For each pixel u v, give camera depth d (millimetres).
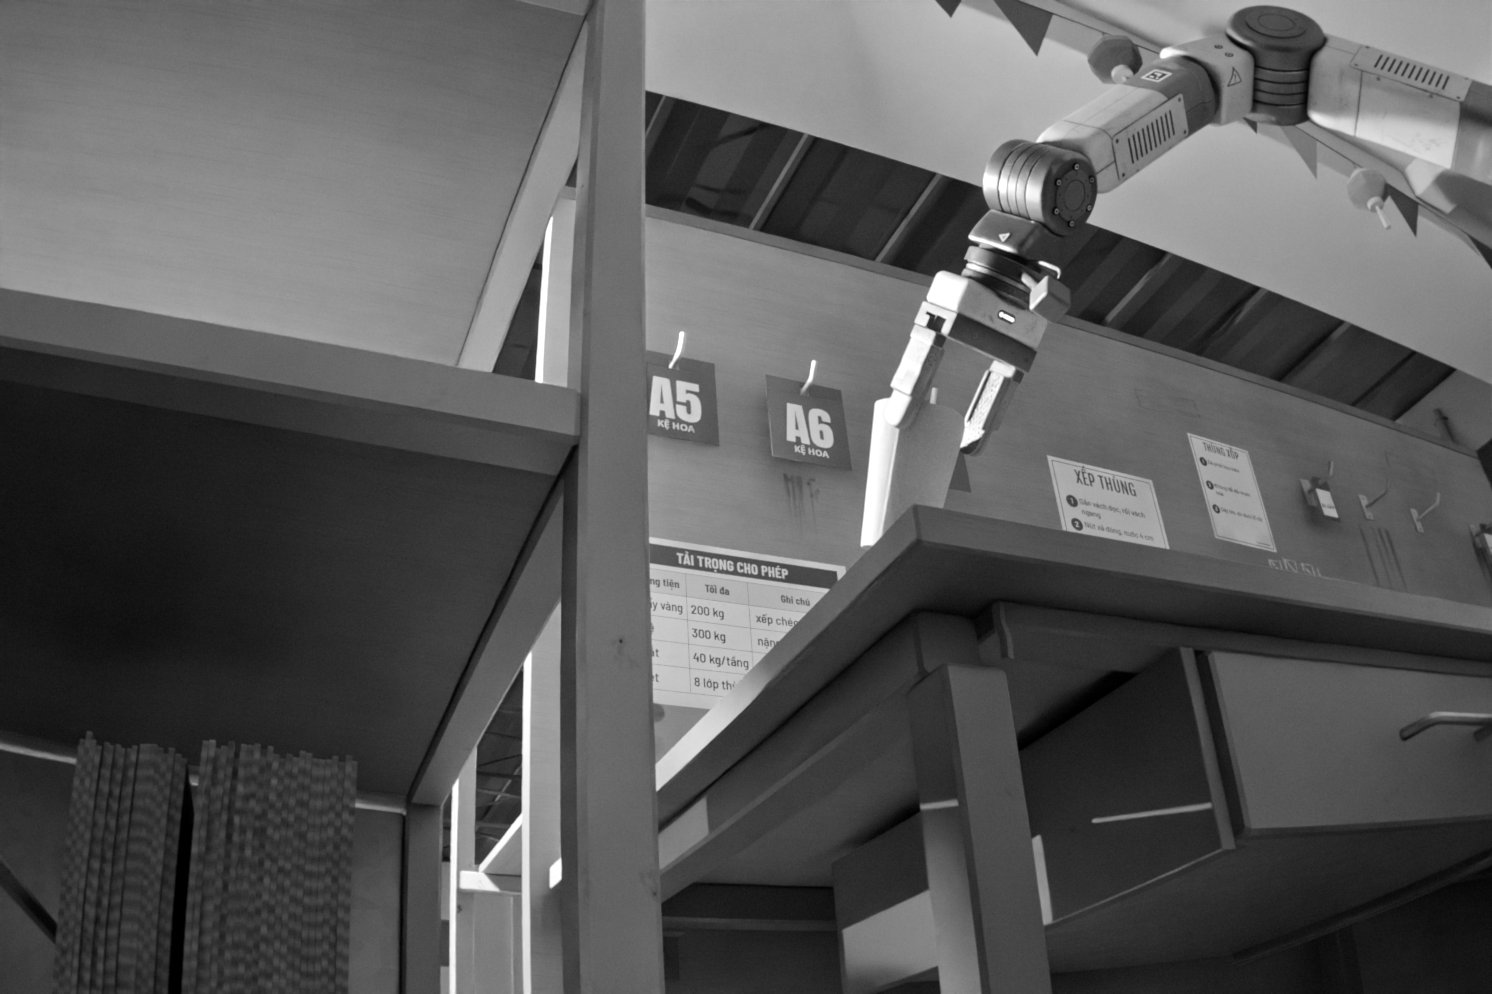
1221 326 11275
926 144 2845
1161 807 638
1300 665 673
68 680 688
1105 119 939
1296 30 969
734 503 1457
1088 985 1276
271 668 677
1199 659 652
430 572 586
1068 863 706
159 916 444
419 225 850
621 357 522
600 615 449
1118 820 670
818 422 1530
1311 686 667
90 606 601
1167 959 1043
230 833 457
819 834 977
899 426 949
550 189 824
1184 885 715
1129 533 1718
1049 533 599
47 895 732
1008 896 520
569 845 409
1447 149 906
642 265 559
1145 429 1871
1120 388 1901
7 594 586
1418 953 1507
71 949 415
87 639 637
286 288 893
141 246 832
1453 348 3639
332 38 696
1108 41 2445
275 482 509
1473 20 2680
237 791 463
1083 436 1794
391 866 866
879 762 825
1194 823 609
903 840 898
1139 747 667
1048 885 719
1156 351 2003
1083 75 2660
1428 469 2244
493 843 25848
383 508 533
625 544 471
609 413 503
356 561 573
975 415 997
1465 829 727
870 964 905
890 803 914
